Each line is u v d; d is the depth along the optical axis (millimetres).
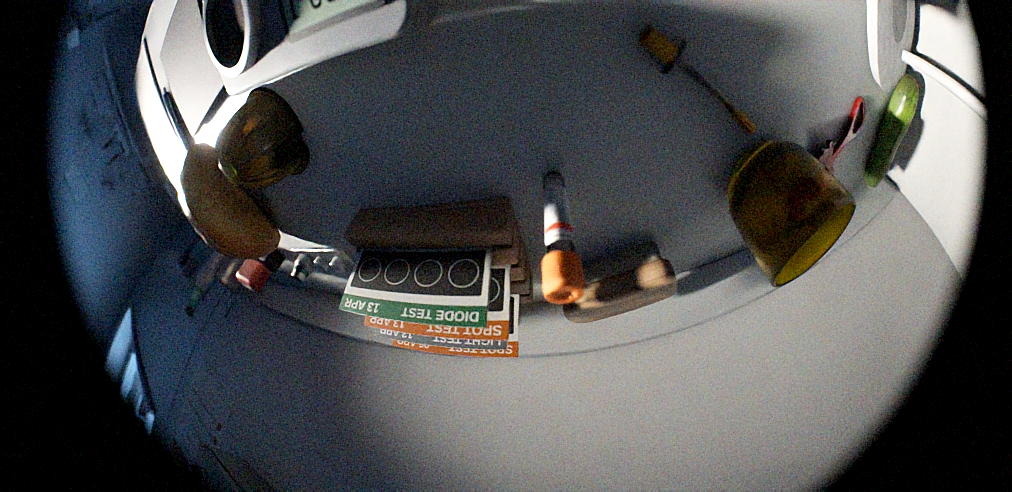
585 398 157
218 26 78
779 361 102
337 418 141
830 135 135
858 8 74
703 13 108
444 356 220
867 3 65
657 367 161
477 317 121
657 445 95
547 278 97
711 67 122
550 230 119
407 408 165
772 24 103
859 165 150
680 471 64
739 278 187
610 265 196
